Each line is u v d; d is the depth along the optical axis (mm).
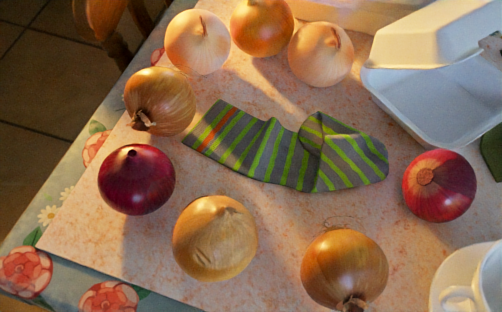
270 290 600
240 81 764
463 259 613
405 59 661
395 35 670
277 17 736
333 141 684
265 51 753
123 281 599
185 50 712
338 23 826
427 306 601
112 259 609
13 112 1692
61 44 1860
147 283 597
